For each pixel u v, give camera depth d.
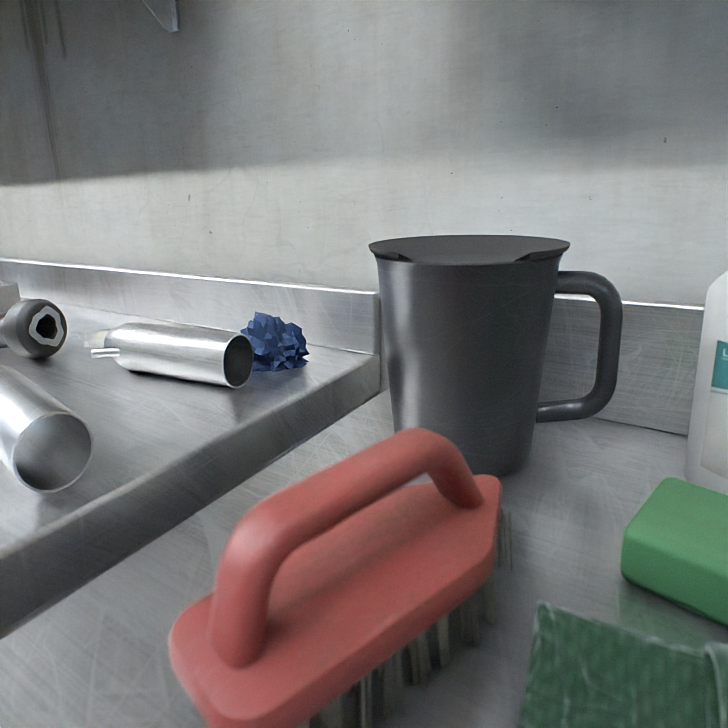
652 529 0.247
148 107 0.685
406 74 0.483
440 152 0.480
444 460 0.218
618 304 0.342
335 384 0.492
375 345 0.548
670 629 0.230
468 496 0.236
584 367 0.433
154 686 0.211
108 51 0.705
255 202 0.617
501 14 0.427
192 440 0.372
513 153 0.445
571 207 0.429
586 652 0.202
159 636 0.235
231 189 0.634
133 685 0.212
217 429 0.388
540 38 0.415
